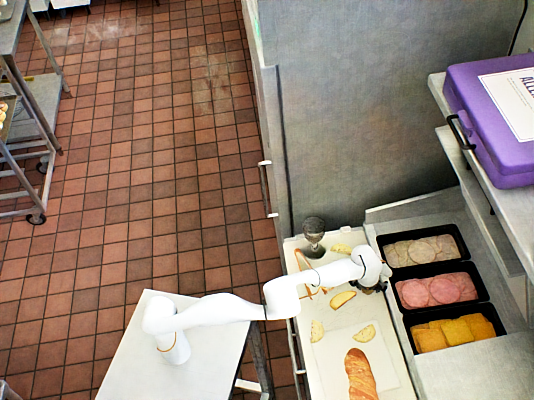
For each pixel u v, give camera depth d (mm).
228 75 4415
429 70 1721
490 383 1633
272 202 2791
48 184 3548
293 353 2030
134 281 3224
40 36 3948
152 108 4234
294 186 2063
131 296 3158
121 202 3633
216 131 3996
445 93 1540
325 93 1737
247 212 3479
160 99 4293
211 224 3443
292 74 1663
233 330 1967
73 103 4358
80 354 2955
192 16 5026
